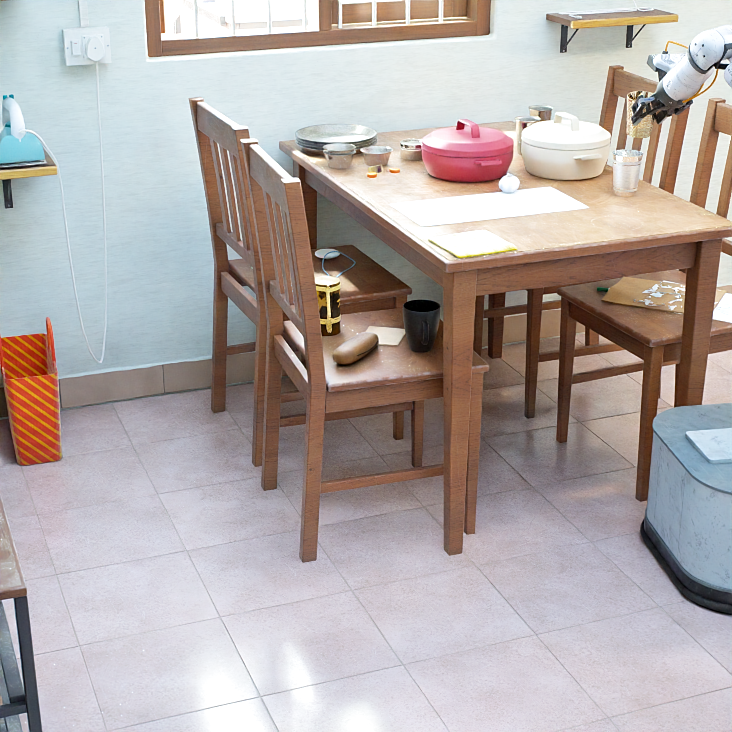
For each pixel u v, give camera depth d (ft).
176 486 11.764
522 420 12.993
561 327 12.157
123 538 10.940
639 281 12.156
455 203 10.944
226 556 10.678
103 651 9.493
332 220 13.580
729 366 14.210
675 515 10.194
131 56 12.303
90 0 12.001
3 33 11.841
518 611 9.948
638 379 13.900
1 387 12.957
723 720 8.770
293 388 13.708
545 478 11.887
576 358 14.422
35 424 11.992
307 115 13.094
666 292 11.825
